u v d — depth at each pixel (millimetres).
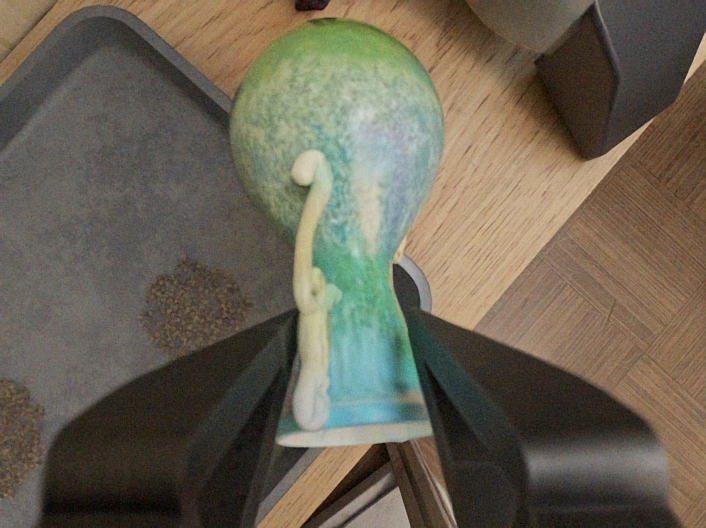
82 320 283
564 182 300
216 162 287
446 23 297
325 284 145
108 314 284
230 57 291
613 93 239
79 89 283
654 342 880
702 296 884
